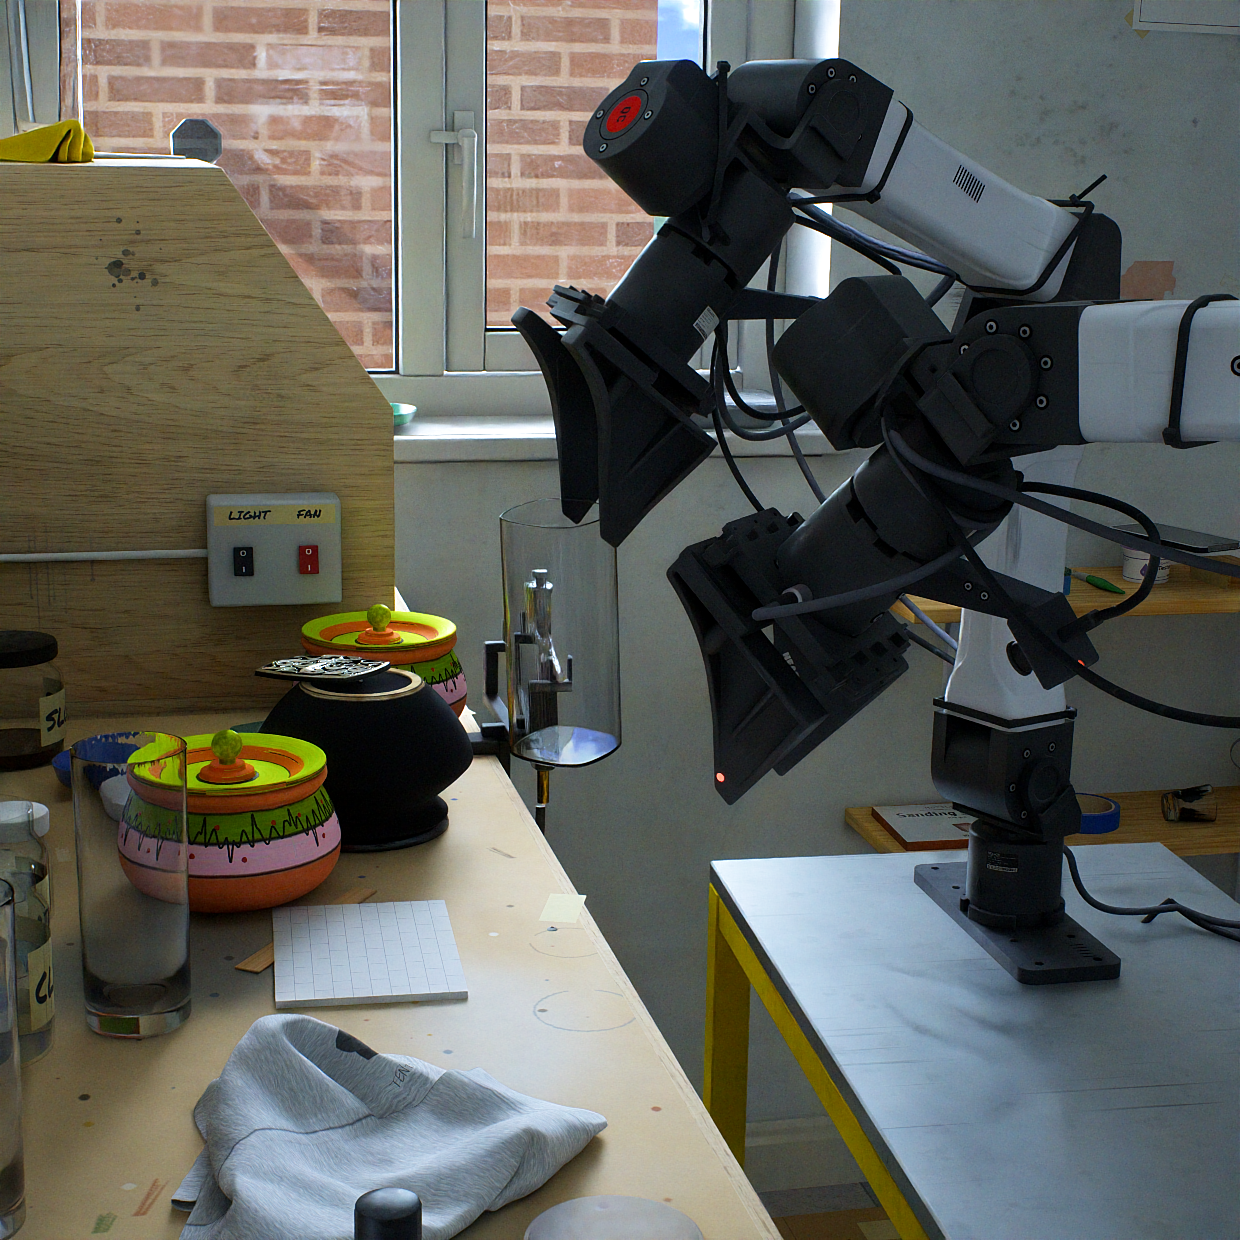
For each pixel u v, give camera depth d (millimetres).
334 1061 1064
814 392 946
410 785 1425
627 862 2647
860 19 2470
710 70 2626
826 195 1195
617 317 1087
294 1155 967
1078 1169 1067
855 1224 2694
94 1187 979
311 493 1767
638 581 2565
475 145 2530
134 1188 979
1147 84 2569
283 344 1743
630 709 2601
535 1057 1127
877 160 1154
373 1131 1027
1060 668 911
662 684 2603
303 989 1200
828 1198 2768
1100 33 2540
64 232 1684
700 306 1119
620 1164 1010
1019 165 2555
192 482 1752
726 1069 1529
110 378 1718
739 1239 943
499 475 2496
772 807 2675
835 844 2707
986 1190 1044
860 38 2475
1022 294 1261
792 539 972
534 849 1459
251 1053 1019
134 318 1711
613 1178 996
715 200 1096
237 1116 979
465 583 2516
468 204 2542
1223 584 2574
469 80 2561
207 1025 1160
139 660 1776
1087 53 2542
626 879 2652
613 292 1131
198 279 1716
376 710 1433
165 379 1728
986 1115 1125
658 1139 1036
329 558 1750
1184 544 2527
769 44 2623
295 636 1802
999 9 2505
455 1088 1058
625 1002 1201
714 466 2554
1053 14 2522
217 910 1306
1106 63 2551
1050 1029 1237
